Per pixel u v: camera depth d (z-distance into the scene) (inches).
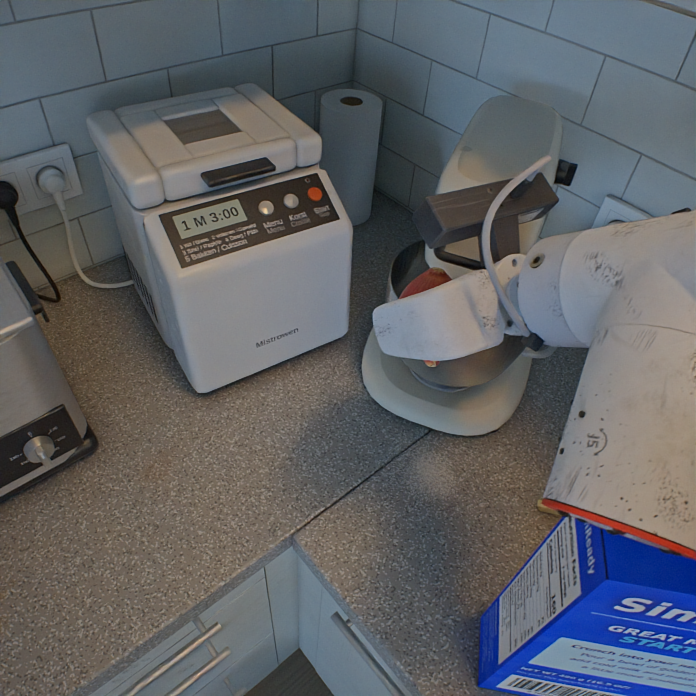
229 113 28.76
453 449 28.95
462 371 26.04
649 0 15.83
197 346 26.98
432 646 22.15
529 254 14.38
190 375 28.66
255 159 26.26
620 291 11.49
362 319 35.41
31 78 27.98
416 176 42.44
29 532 24.31
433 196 15.01
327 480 27.23
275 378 31.57
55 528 24.55
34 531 24.37
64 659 20.85
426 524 25.92
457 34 33.80
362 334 34.47
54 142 30.81
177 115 28.36
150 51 31.31
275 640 41.35
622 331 10.95
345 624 25.46
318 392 31.05
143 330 33.54
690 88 25.27
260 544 24.74
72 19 27.58
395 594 23.56
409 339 15.30
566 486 10.61
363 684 34.93
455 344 14.74
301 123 28.33
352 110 36.32
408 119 40.35
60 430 24.40
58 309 34.36
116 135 26.36
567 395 32.02
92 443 26.53
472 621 22.93
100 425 28.58
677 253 10.60
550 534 16.60
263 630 37.22
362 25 39.51
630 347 10.66
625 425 10.16
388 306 15.61
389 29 37.77
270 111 29.19
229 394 30.56
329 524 25.63
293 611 39.62
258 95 30.54
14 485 24.57
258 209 26.28
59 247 34.93
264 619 35.78
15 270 25.98
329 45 39.40
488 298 15.22
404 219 43.73
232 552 24.40
